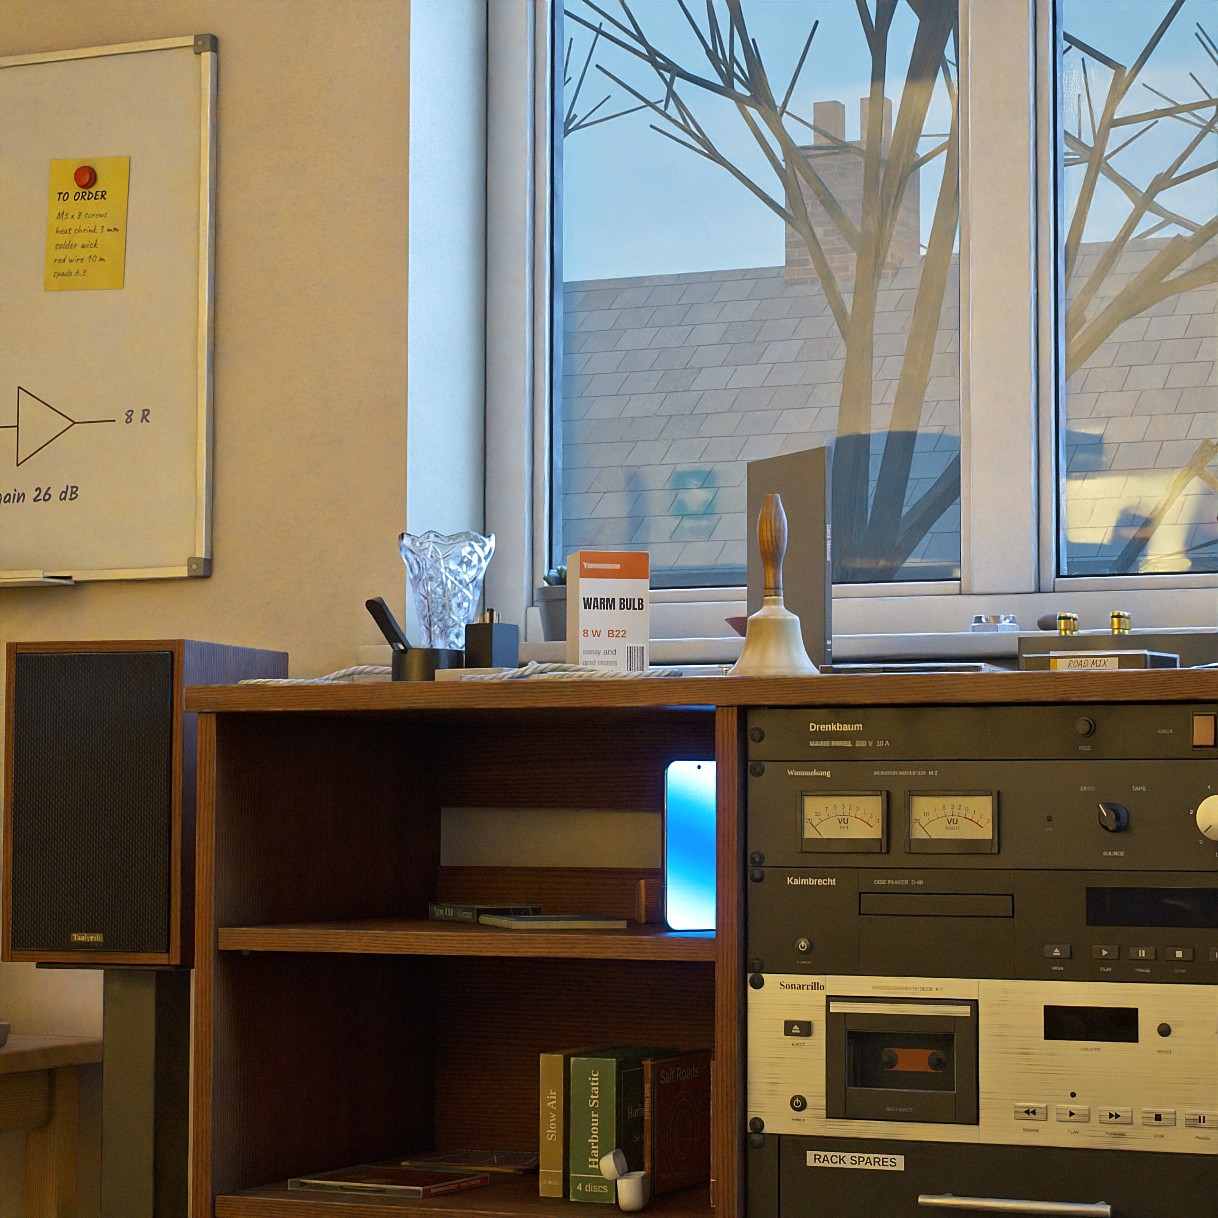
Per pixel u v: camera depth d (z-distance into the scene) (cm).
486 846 325.3
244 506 339.8
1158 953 248.5
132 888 297.3
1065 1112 250.5
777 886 262.1
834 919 259.9
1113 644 280.9
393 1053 313.3
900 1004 256.5
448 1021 321.2
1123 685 248.8
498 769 320.6
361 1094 307.0
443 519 339.3
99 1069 343.0
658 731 313.6
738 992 261.8
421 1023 318.9
